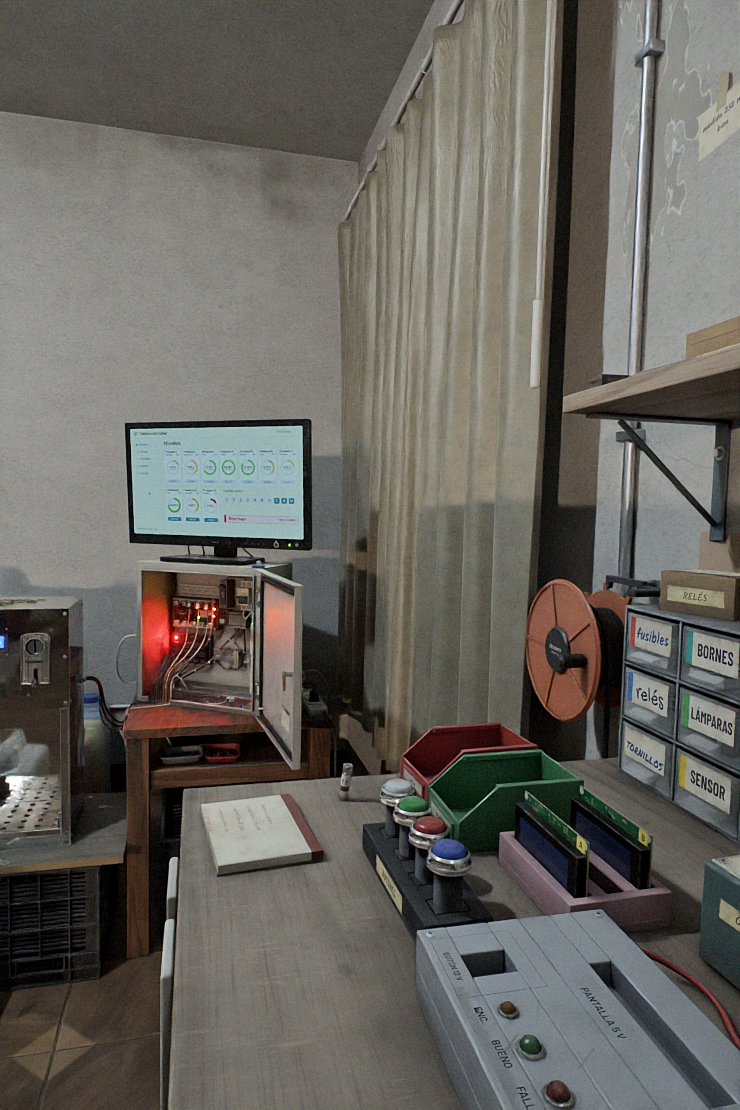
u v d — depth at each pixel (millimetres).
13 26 2097
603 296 1133
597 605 1052
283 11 2009
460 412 1494
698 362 605
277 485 1894
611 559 1108
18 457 2653
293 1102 360
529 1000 374
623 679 830
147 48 2185
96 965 1687
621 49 1087
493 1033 350
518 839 595
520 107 1167
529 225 1166
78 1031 1520
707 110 896
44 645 1667
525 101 1162
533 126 1158
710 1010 434
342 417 2691
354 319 2513
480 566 1359
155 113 2546
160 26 2083
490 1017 361
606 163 1126
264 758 1868
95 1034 1513
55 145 2603
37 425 2660
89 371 2690
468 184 1462
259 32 2100
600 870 548
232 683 2064
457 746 807
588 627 940
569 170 1238
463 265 1476
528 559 1182
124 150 2661
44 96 2455
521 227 1172
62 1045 1480
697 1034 352
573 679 972
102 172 2648
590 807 594
